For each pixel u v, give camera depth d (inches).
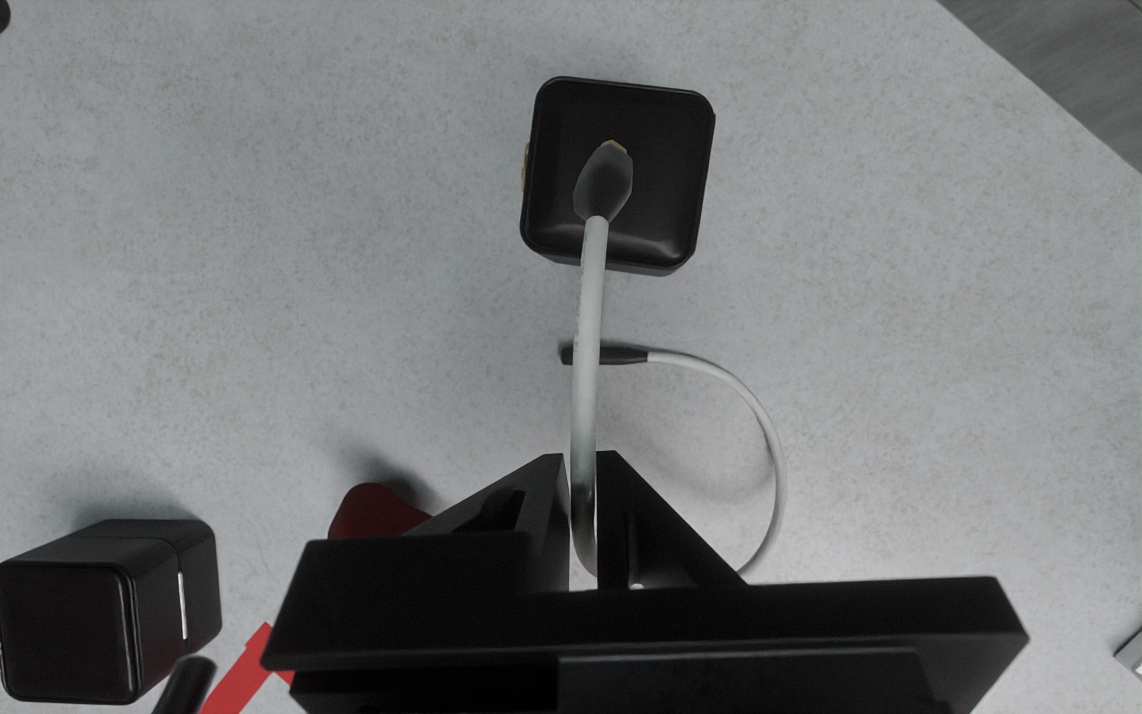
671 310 11.29
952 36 10.44
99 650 10.45
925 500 11.25
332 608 3.00
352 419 12.02
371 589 3.06
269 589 12.53
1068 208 10.56
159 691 12.98
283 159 11.62
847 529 11.42
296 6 11.31
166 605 11.14
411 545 3.23
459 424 11.85
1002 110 10.49
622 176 5.47
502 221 11.39
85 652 10.47
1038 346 10.82
